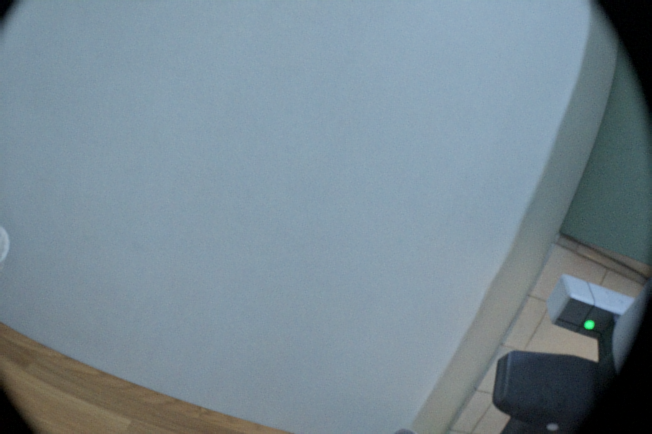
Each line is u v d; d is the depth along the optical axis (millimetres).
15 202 443
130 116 429
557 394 127
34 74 411
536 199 472
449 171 459
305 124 440
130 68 417
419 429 542
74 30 403
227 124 436
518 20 423
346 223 467
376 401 525
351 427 534
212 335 492
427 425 541
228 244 466
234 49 419
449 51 429
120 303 477
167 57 417
